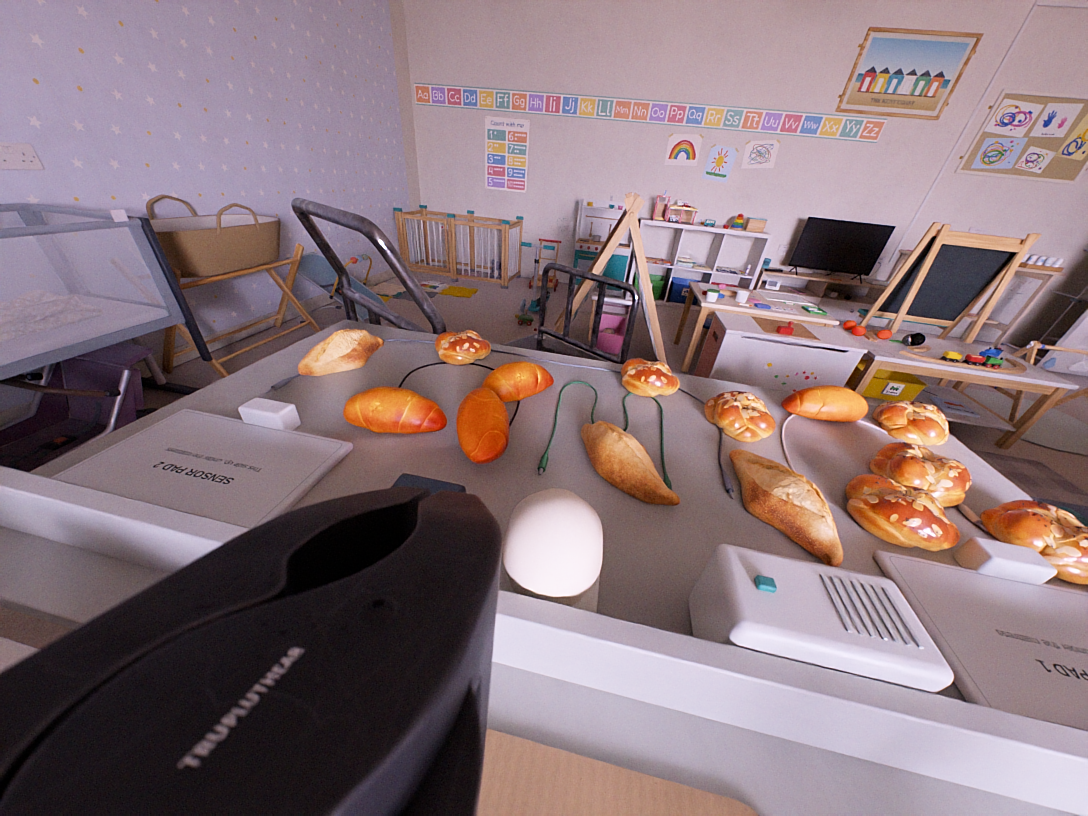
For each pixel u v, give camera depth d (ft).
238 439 1.437
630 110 10.852
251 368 1.970
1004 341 12.044
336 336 2.024
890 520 1.291
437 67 11.203
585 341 9.069
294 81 7.724
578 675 0.843
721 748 0.792
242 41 6.599
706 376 6.941
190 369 6.399
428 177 12.892
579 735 0.791
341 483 1.338
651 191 11.822
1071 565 1.215
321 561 0.310
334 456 1.404
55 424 4.739
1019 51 8.806
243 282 7.426
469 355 2.176
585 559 0.807
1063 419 7.603
